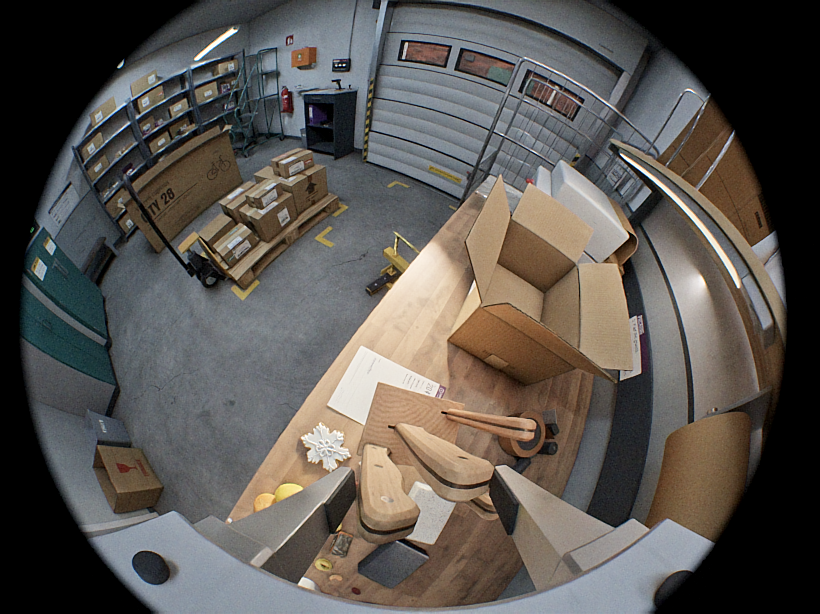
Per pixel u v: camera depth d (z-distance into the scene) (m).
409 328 0.512
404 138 1.978
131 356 0.933
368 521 0.057
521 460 0.384
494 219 0.377
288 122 2.432
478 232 0.309
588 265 0.455
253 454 0.983
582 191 0.415
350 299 1.533
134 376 0.883
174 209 1.329
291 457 0.351
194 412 0.978
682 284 0.259
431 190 2.319
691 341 0.200
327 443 0.372
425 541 0.281
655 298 0.372
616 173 0.683
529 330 0.300
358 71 1.435
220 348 1.210
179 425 0.898
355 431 0.398
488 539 0.314
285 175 1.356
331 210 1.863
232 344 1.242
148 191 0.878
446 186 2.241
